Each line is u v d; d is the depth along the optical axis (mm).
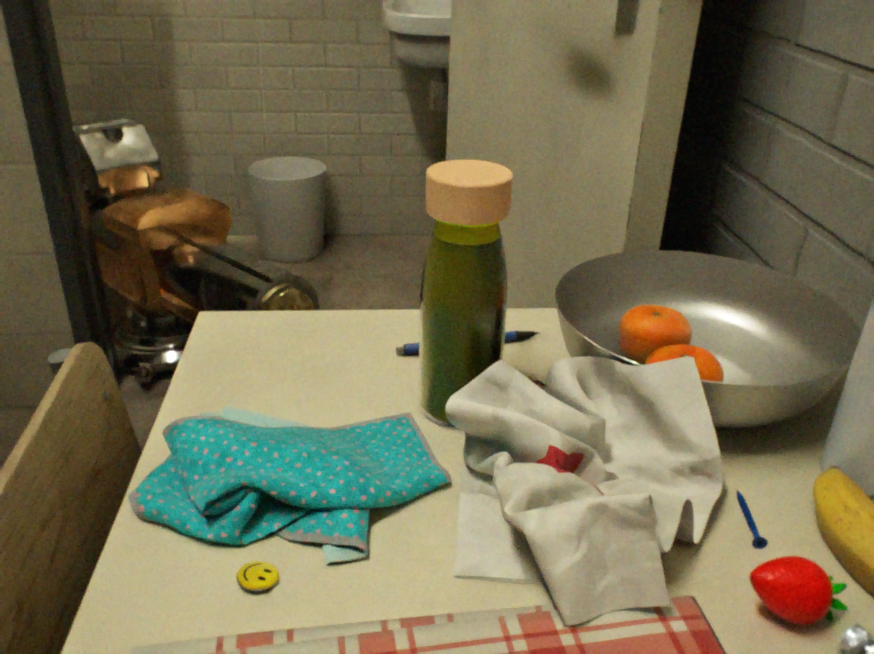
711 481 541
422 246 2876
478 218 536
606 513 451
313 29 2602
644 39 796
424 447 594
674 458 553
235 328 754
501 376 555
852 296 730
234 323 763
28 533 473
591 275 733
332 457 537
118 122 2181
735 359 712
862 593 481
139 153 2078
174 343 2046
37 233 1715
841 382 696
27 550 469
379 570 487
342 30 2610
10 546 451
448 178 536
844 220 741
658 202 865
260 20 2578
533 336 755
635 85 823
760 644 446
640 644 433
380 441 597
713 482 540
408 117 2762
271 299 1614
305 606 461
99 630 443
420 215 2938
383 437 602
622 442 584
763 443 613
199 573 482
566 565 446
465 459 571
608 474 540
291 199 2592
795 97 824
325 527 502
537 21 1086
